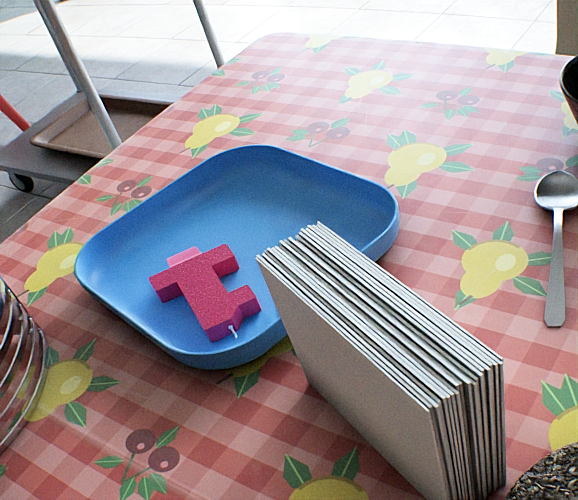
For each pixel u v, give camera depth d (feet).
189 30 9.074
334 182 1.645
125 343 1.454
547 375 1.166
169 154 1.986
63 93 8.481
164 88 7.876
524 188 1.542
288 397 1.259
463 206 1.542
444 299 1.351
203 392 1.310
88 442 1.275
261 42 2.431
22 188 6.768
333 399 1.180
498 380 0.831
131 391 1.350
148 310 1.503
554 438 1.073
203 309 1.402
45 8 4.345
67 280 1.657
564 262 1.350
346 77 2.099
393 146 1.772
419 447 0.903
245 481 1.144
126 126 6.323
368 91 2.007
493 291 1.338
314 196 1.674
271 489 1.122
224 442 1.214
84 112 6.744
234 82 2.237
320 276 0.991
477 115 1.797
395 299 0.920
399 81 2.014
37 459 1.268
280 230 1.607
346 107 1.965
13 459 1.279
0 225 6.496
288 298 1.023
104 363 1.423
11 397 1.405
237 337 1.387
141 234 1.698
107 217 1.818
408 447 0.951
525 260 1.379
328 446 1.162
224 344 1.381
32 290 1.659
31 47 10.157
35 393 1.372
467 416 0.857
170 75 8.110
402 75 2.037
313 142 1.865
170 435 1.250
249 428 1.225
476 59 2.021
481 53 2.043
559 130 1.674
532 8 7.498
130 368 1.397
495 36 7.148
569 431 1.075
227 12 9.268
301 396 1.254
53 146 6.176
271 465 1.158
